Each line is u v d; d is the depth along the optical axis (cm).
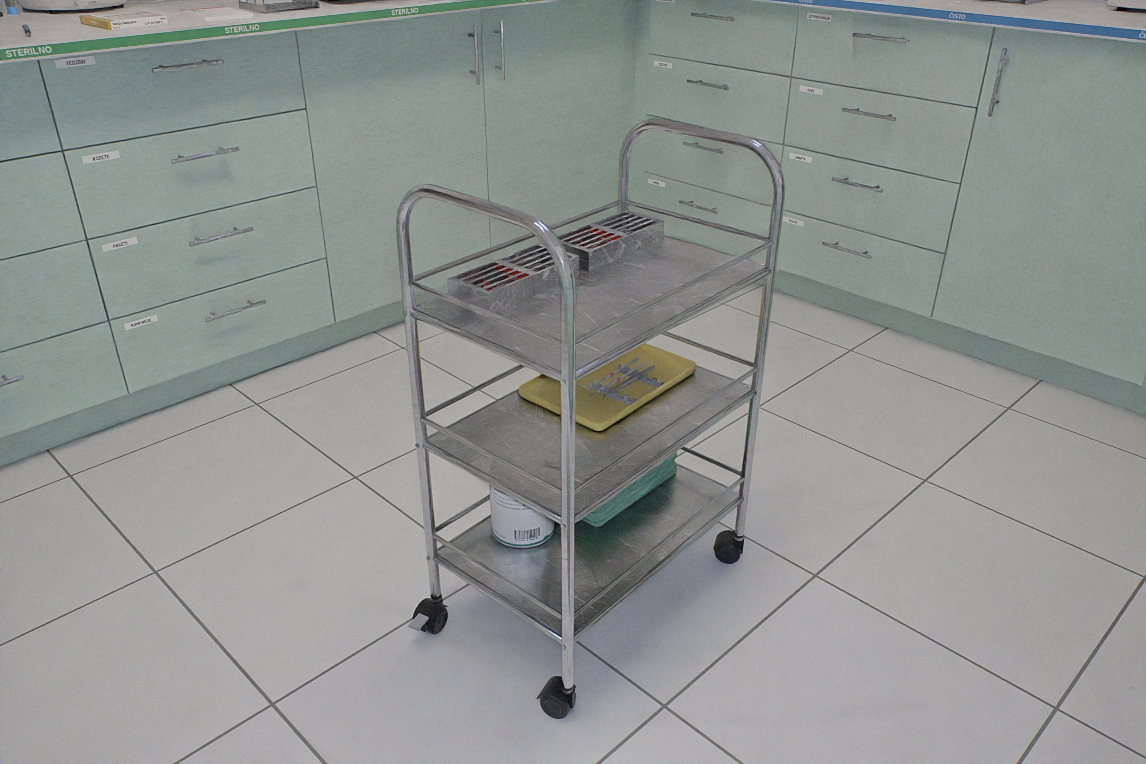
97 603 167.6
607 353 121.6
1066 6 222.5
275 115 215.9
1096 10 216.1
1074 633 162.3
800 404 232.0
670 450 142.7
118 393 212.7
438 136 251.7
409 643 159.3
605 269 147.0
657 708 147.2
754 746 140.9
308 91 219.9
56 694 149.1
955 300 246.8
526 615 143.1
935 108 232.7
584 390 158.1
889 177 248.0
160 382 219.2
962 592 171.5
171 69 192.4
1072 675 153.8
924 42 228.9
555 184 290.5
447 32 241.9
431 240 262.8
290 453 211.2
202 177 208.7
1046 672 154.4
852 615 166.0
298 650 157.8
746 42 265.0
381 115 236.5
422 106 244.5
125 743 140.8
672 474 175.9
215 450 212.1
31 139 181.6
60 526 187.3
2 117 176.8
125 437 216.8
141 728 143.3
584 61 280.6
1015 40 214.1
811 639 160.7
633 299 136.7
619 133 303.4
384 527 187.5
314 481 201.6
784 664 155.6
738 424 223.4
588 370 117.9
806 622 164.3
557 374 116.4
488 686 151.0
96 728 143.2
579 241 153.8
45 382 200.1
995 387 240.3
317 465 207.0
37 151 183.1
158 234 206.2
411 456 210.4
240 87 207.7
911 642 160.2
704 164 291.2
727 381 162.1
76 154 188.4
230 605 167.4
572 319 111.0
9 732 142.5
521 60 262.9
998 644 159.9
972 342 253.8
